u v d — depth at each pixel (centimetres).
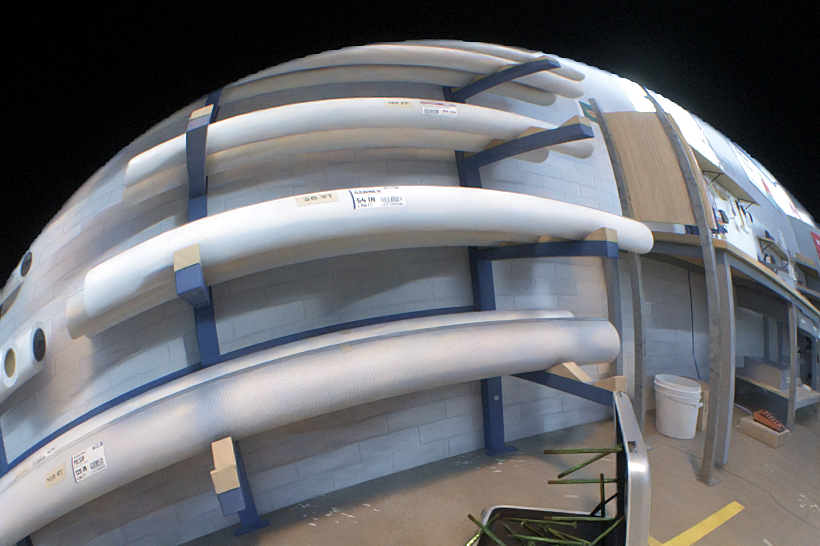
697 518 112.3
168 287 66.1
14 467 73.9
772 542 97.5
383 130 75.0
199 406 80.1
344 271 114.1
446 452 160.0
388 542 117.4
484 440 164.1
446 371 101.8
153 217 73.5
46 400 82.5
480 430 162.0
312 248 77.5
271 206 53.4
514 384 159.3
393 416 144.7
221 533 131.6
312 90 64.5
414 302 128.7
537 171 116.7
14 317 55.5
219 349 105.0
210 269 68.4
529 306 146.3
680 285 172.9
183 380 93.6
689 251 105.1
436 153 100.9
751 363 186.6
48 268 56.2
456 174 108.4
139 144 43.0
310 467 139.8
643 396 143.7
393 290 123.8
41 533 98.0
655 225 148.9
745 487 125.6
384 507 133.8
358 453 145.2
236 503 71.5
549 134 67.4
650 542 105.3
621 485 103.9
